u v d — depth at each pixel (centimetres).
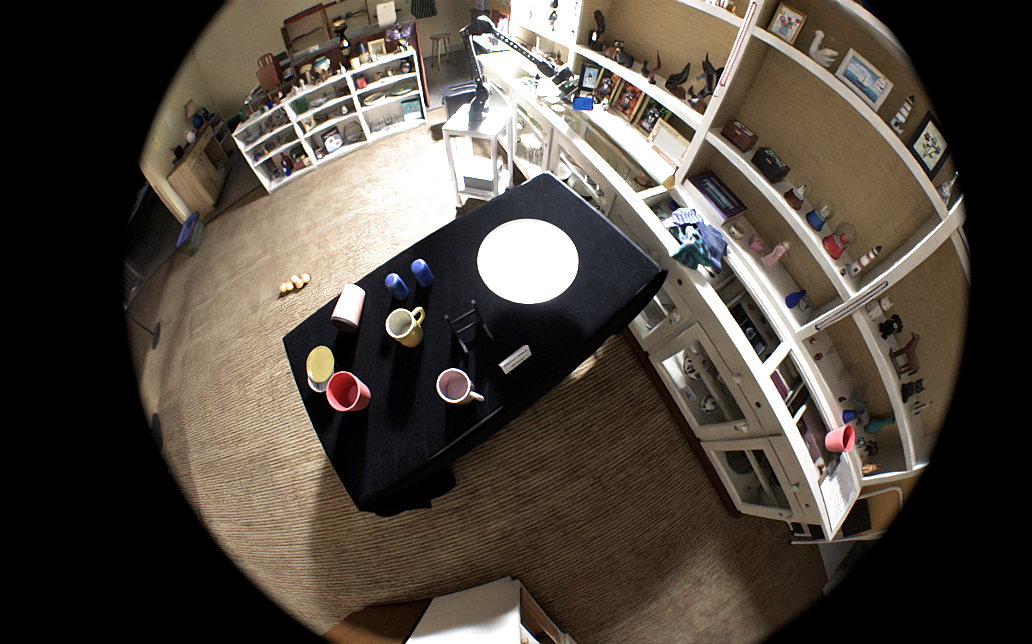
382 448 61.1
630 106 129.2
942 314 29.0
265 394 117.3
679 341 116.1
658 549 100.5
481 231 98.2
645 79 106.7
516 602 65.6
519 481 119.1
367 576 77.0
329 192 202.0
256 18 140.0
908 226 40.0
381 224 187.8
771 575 78.2
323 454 109.5
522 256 82.1
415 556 90.5
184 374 100.3
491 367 76.1
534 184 111.4
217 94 177.1
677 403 132.6
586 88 147.6
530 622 70.3
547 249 83.9
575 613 79.7
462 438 66.0
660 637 65.1
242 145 147.3
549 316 85.0
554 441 130.9
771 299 89.4
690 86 101.5
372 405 66.6
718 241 99.9
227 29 112.4
